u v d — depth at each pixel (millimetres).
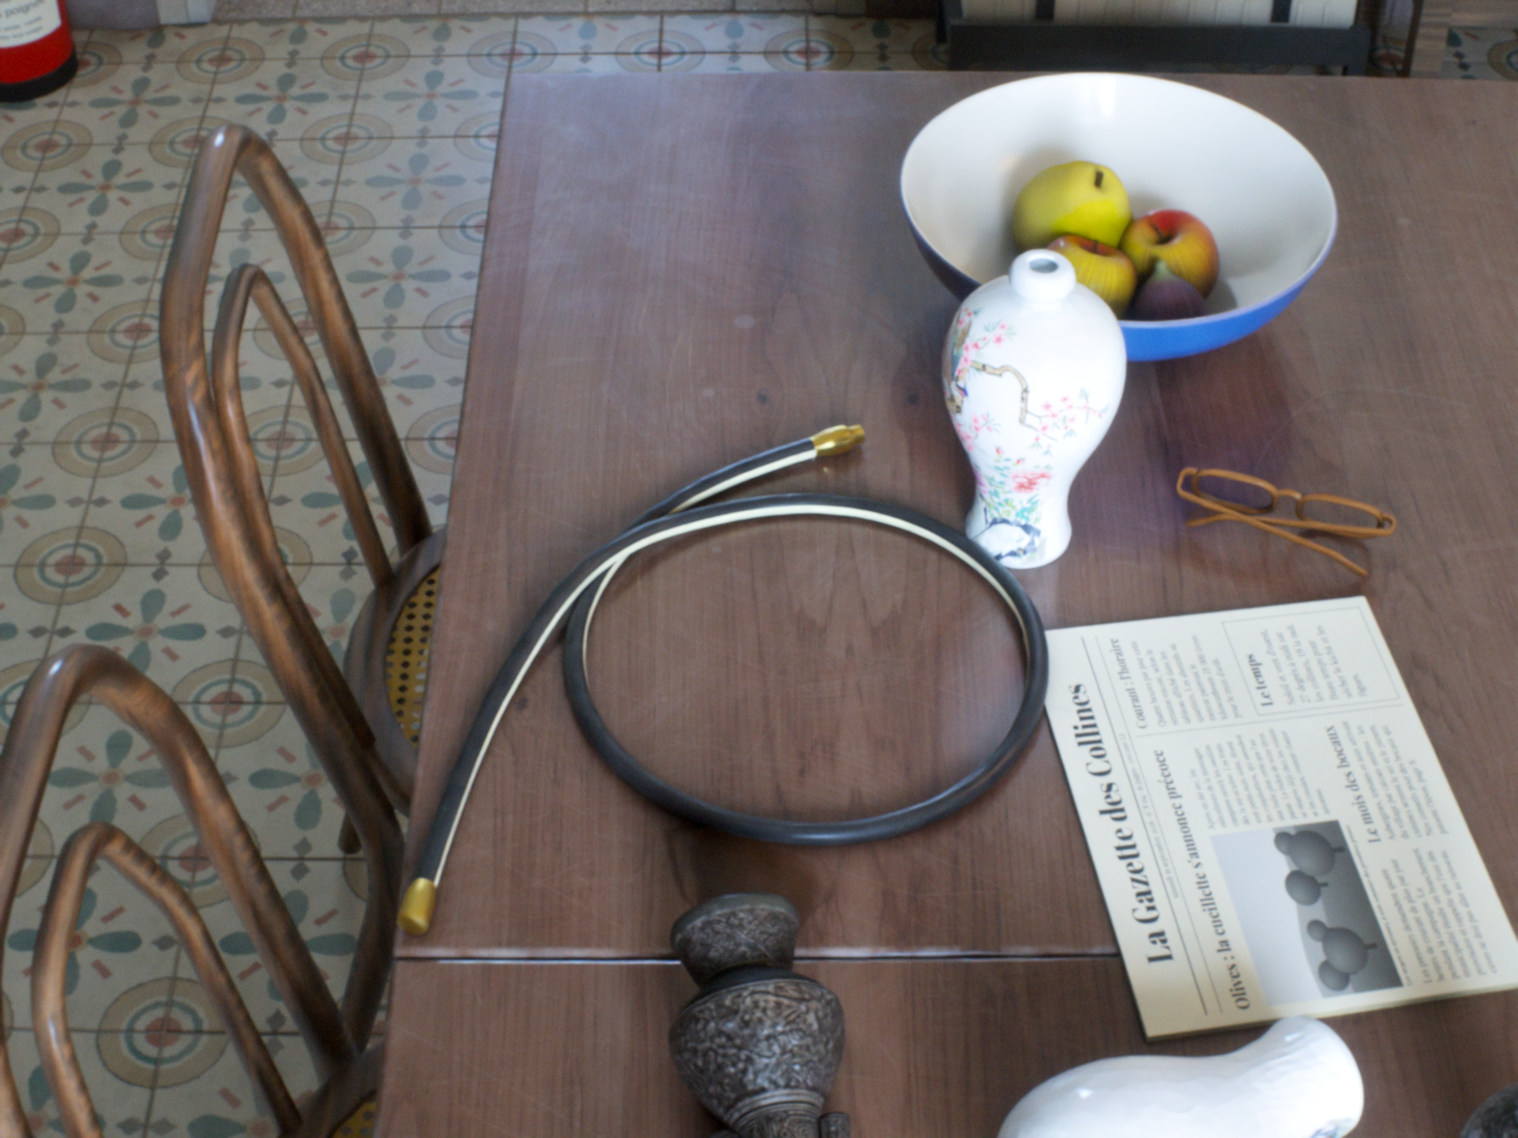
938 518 1499
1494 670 1403
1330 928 1261
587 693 1377
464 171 3094
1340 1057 1134
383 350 2829
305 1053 2115
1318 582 1458
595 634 1427
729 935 1174
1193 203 1681
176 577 2553
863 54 3295
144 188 3075
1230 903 1274
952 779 1345
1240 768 1343
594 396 1584
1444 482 1524
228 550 1500
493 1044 1216
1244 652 1408
